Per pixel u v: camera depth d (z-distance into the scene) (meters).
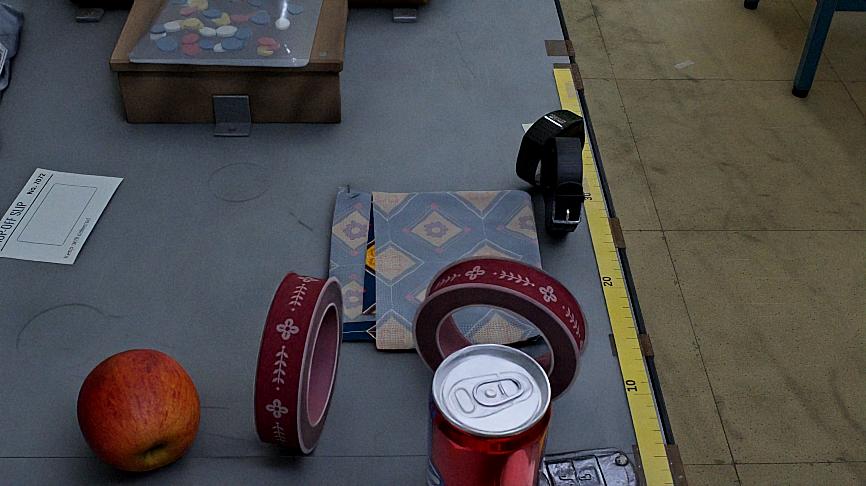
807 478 1.625
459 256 0.724
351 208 0.755
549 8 1.031
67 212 0.764
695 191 2.199
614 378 0.651
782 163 2.285
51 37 0.968
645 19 2.787
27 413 0.619
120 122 0.860
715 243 2.067
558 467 0.575
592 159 0.831
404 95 0.901
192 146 0.836
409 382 0.645
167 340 0.668
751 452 1.663
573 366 0.585
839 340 1.863
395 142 0.845
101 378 0.559
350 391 0.638
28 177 0.800
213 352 0.661
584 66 2.588
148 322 0.681
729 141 2.347
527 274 0.574
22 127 0.852
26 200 0.774
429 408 0.456
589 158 0.832
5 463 0.590
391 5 1.018
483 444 0.438
